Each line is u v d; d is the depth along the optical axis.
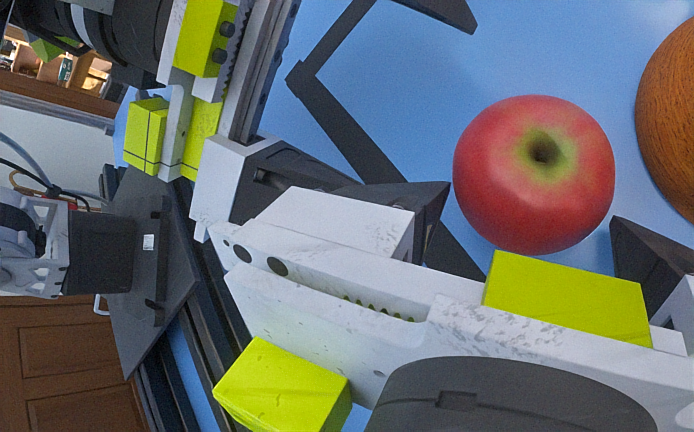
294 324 0.071
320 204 0.096
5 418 0.968
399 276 0.069
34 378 1.177
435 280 0.068
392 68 0.219
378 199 0.105
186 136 0.140
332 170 0.156
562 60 0.155
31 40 0.136
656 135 0.113
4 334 1.184
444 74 0.196
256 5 0.113
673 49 0.103
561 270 0.054
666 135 0.107
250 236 0.084
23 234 0.220
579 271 0.053
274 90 0.291
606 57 0.142
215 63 0.110
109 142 1.741
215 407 0.232
